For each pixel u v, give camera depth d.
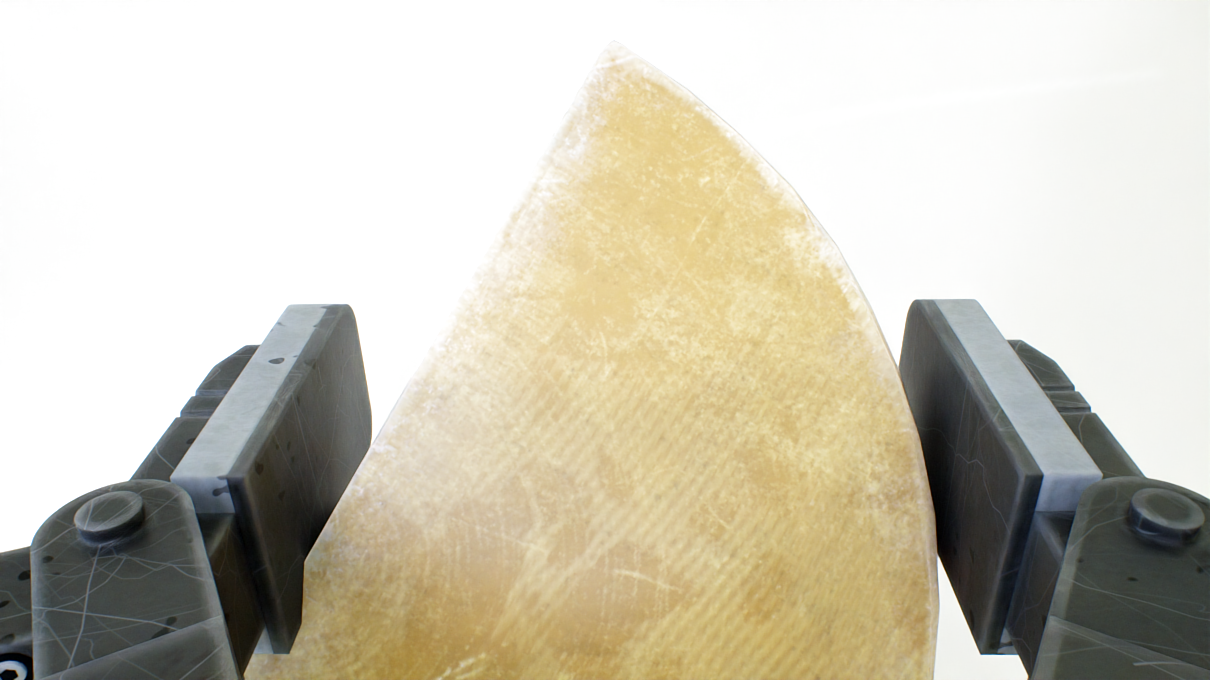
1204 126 0.291
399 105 0.298
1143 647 0.063
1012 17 0.291
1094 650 0.057
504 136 0.298
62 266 0.305
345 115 0.299
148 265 0.304
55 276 0.305
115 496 0.077
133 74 0.300
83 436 0.308
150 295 0.304
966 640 0.303
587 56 0.296
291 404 0.095
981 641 0.092
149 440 0.307
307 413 0.100
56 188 0.303
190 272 0.304
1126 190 0.293
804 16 0.293
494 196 0.299
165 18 0.299
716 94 0.295
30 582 0.078
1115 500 0.076
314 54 0.298
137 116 0.301
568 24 0.295
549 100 0.297
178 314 0.305
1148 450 0.298
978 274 0.296
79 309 0.305
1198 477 0.298
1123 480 0.079
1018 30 0.291
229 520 0.084
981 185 0.294
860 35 0.293
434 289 0.302
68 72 0.301
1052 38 0.291
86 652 0.064
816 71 0.294
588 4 0.295
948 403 0.101
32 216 0.304
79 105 0.301
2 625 0.074
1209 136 0.291
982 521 0.091
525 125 0.297
